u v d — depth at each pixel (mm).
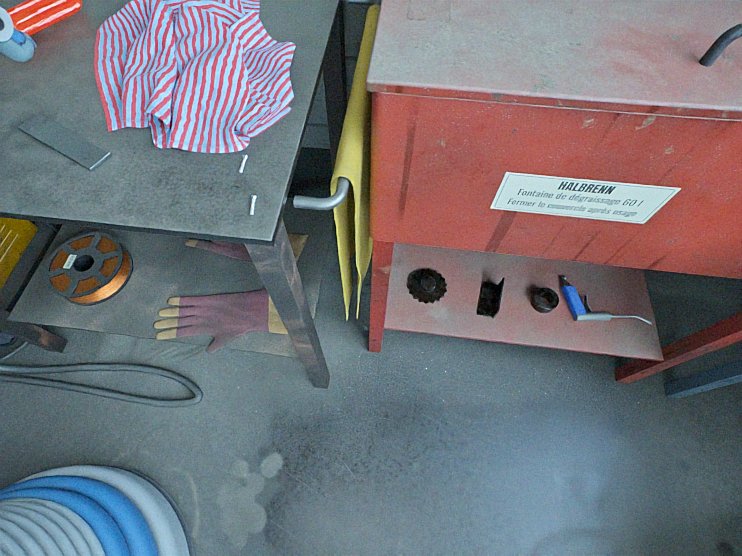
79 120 465
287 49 501
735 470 1049
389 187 533
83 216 401
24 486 883
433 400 1141
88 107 475
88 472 953
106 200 410
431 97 404
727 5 441
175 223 395
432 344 1217
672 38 416
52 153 441
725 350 1198
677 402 1130
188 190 414
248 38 516
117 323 1018
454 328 1016
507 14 440
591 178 471
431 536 989
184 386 1167
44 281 1077
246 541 988
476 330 1013
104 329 1011
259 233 388
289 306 634
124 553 795
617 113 392
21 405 1147
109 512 856
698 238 541
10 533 683
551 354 1198
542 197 510
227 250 1109
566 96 379
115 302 1045
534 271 1089
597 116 397
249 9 560
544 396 1142
